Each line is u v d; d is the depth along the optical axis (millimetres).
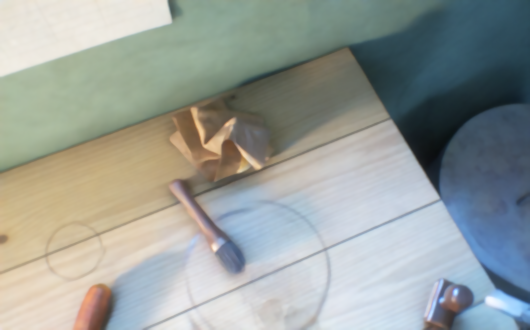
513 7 806
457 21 768
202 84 628
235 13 538
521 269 813
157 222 590
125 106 602
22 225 586
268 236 585
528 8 833
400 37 737
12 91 502
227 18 540
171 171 615
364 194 607
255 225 590
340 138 636
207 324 546
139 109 619
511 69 1059
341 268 572
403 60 807
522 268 814
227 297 558
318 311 553
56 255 573
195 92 637
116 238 582
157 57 548
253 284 563
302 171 618
